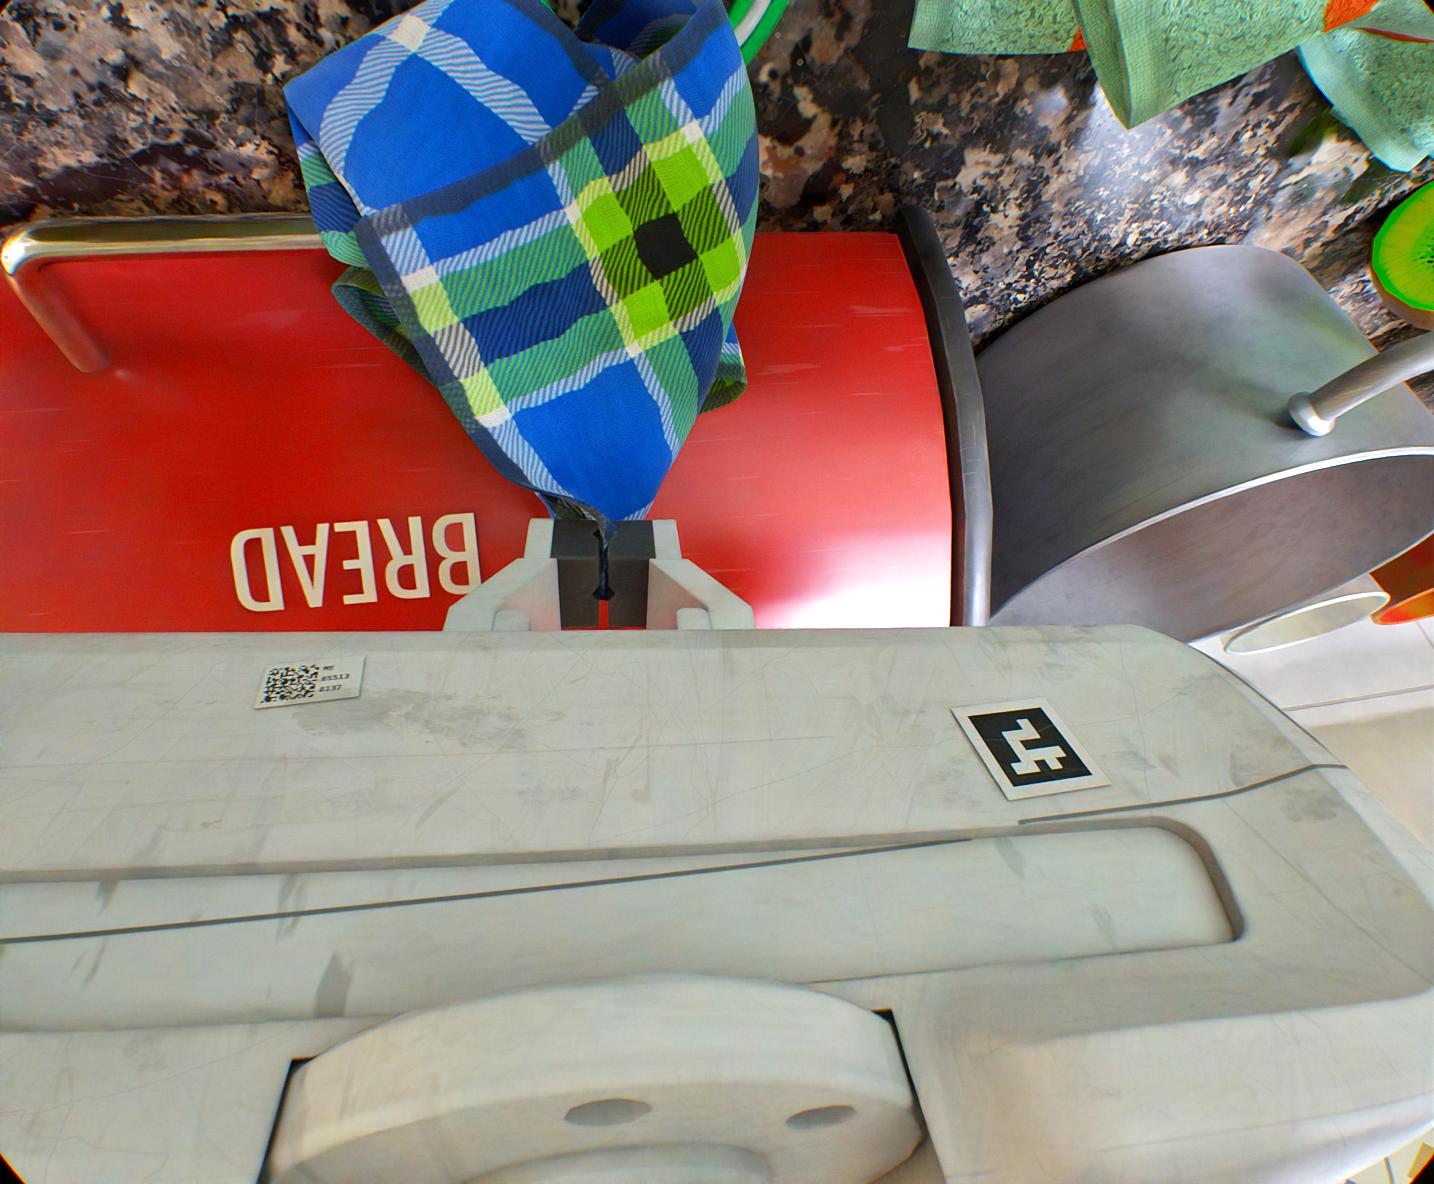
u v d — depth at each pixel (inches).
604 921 2.77
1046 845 3.24
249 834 2.82
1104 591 14.06
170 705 3.30
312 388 6.68
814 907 2.90
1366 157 8.64
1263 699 3.90
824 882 2.99
